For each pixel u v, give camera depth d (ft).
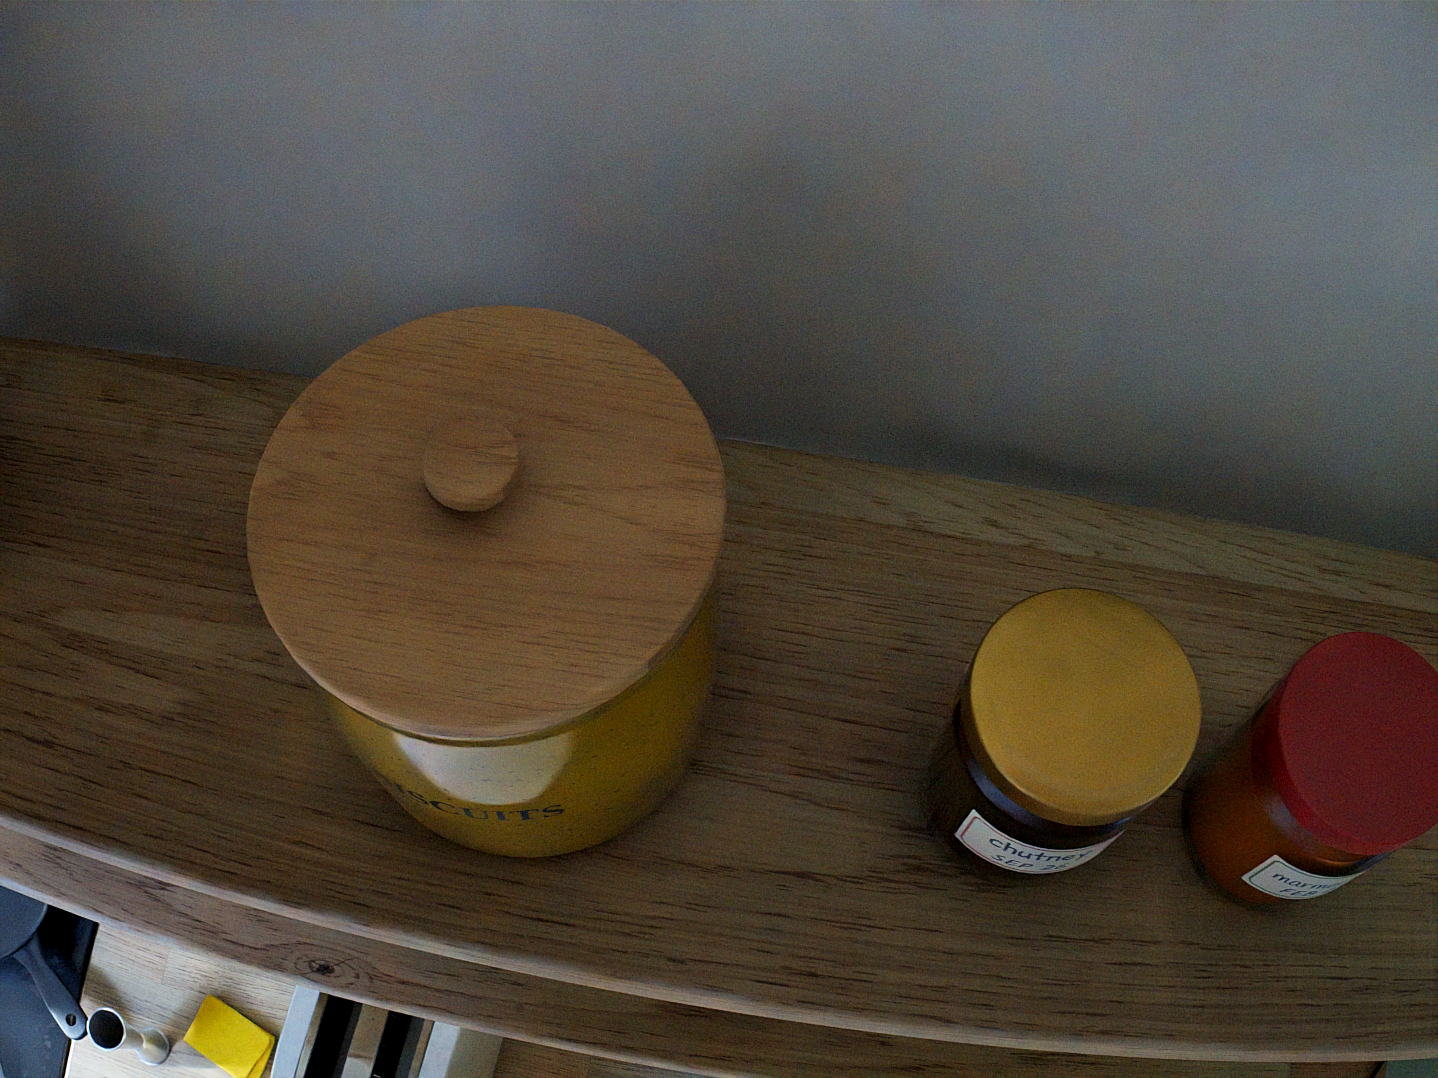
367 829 1.432
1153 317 1.442
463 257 1.563
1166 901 1.414
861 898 1.414
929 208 1.362
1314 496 1.683
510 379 1.186
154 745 1.467
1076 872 1.432
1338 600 1.622
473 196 1.462
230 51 1.294
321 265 1.617
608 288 1.574
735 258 1.488
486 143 1.381
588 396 1.179
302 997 3.294
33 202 1.569
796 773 1.488
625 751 1.197
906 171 1.320
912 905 1.411
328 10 1.230
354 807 1.444
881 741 1.511
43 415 1.707
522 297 1.616
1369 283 1.310
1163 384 1.543
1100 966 1.375
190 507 1.638
